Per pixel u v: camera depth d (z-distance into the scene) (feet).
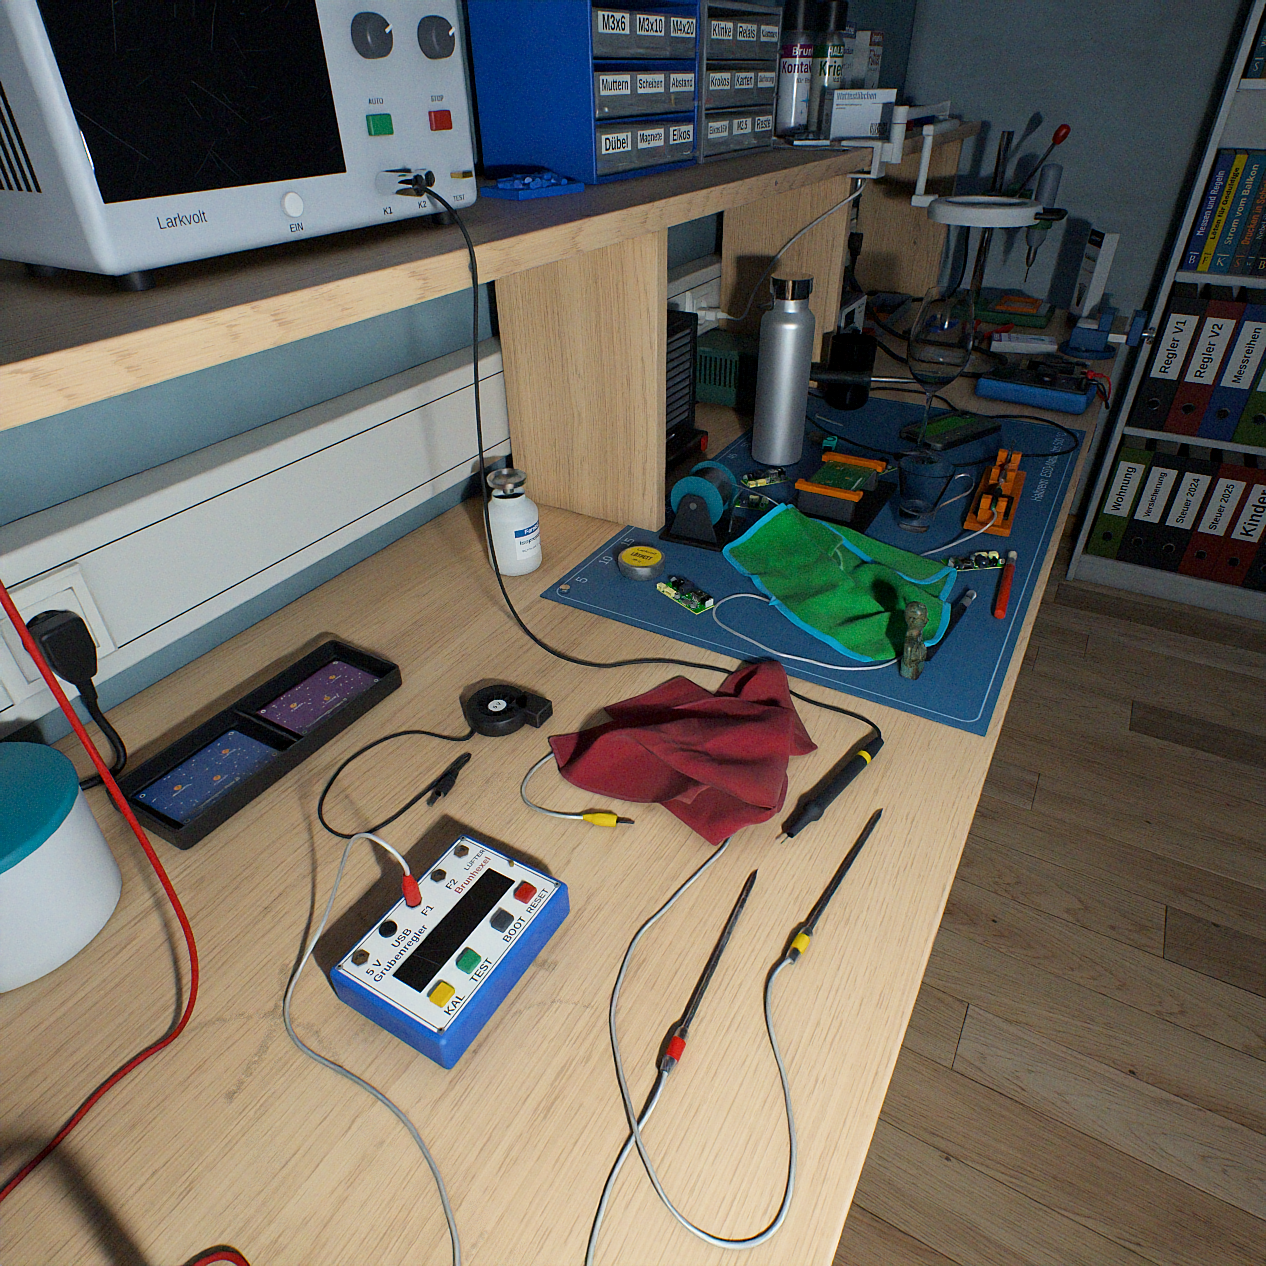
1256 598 6.979
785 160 3.450
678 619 2.742
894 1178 3.574
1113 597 7.456
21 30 1.209
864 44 5.288
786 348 3.451
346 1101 1.473
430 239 1.900
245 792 2.055
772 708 2.252
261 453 2.407
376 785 2.130
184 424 2.365
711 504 3.093
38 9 1.208
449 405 3.045
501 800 2.081
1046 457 3.837
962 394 4.612
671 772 2.108
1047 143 6.935
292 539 2.590
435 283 1.742
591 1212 1.324
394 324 2.943
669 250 4.483
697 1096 1.473
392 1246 1.289
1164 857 5.004
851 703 2.381
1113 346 5.369
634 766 2.128
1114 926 4.609
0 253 1.537
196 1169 1.383
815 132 4.205
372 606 2.848
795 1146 1.394
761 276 4.490
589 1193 1.347
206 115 1.457
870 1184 3.556
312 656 2.503
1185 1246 3.348
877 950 1.713
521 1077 1.505
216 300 1.409
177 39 1.381
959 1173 3.586
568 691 2.443
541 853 1.938
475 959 1.569
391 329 2.937
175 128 1.418
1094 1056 4.003
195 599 2.349
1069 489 3.562
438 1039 1.454
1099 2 6.333
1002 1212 3.460
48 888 1.613
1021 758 5.739
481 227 2.039
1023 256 7.434
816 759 2.190
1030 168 7.082
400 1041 1.564
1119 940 4.536
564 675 2.508
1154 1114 3.776
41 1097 1.483
